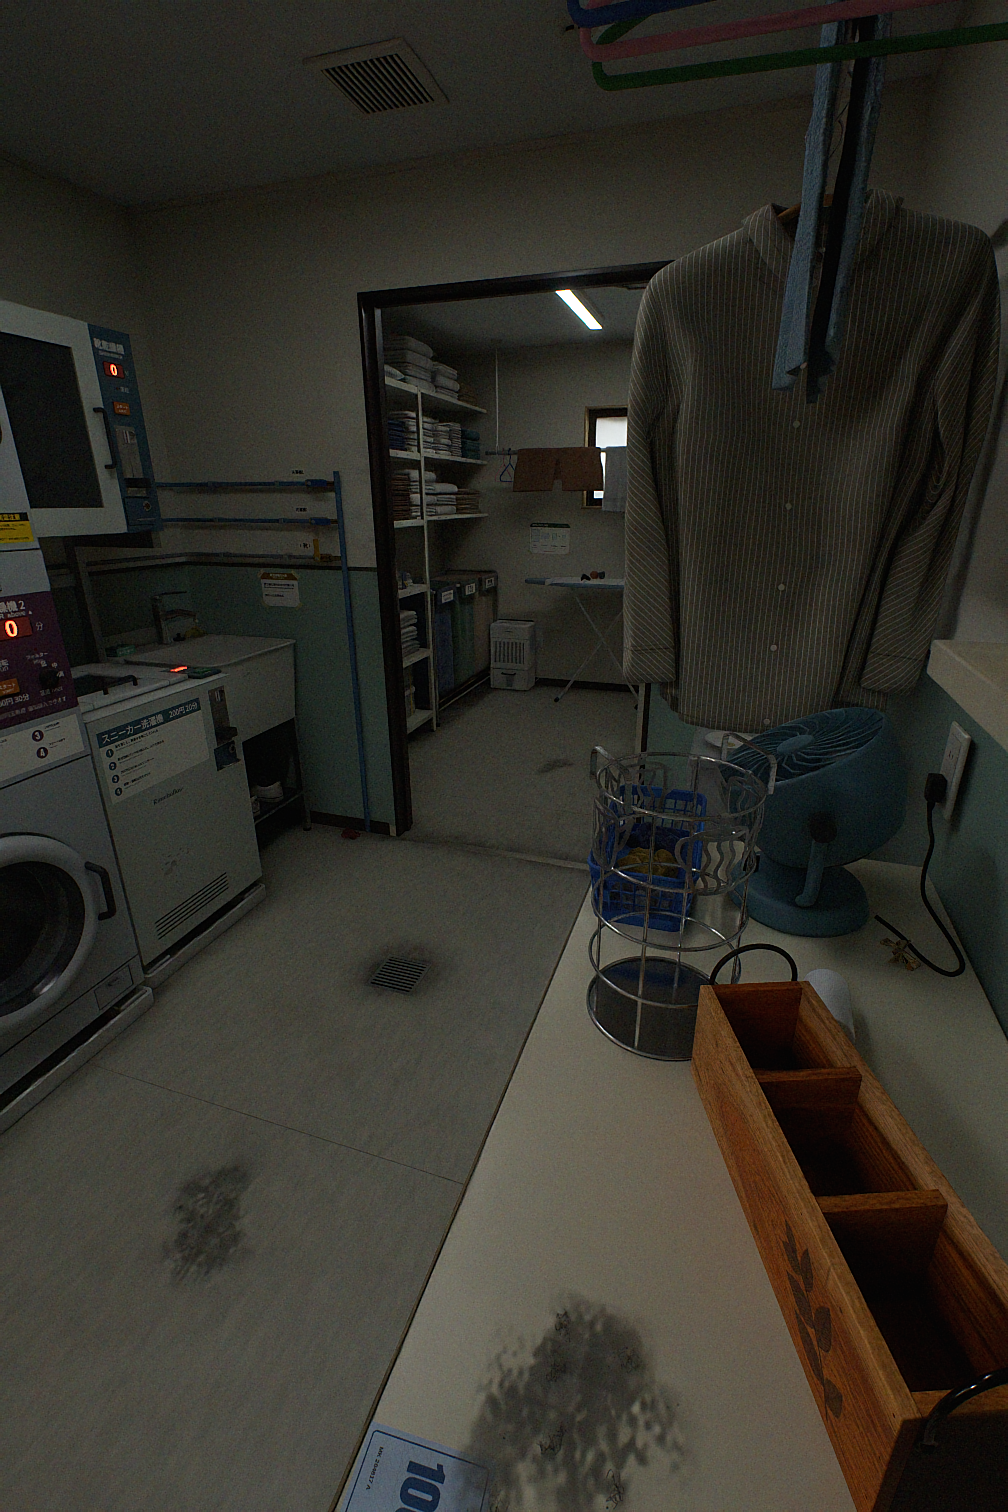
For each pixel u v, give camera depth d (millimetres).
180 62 1552
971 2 1331
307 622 2660
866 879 944
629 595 1113
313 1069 1703
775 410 1003
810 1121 512
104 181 2132
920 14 1400
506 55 1529
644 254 1902
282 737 2894
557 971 761
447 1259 472
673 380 1010
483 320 3791
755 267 926
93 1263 1271
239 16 1404
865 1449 345
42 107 1729
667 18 1411
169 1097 1624
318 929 2258
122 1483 987
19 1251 1291
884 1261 424
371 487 2384
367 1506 356
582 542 4762
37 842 1502
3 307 1538
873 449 962
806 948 799
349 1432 1040
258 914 2340
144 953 1941
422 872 2602
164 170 2061
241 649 2734
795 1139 517
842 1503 357
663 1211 504
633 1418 390
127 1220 1347
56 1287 1232
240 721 2411
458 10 1388
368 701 2695
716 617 1089
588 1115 583
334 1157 1475
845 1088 502
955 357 890
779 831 776
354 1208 1369
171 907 2021
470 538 5008
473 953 2138
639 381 1000
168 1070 1700
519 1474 368
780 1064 619
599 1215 501
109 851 1732
